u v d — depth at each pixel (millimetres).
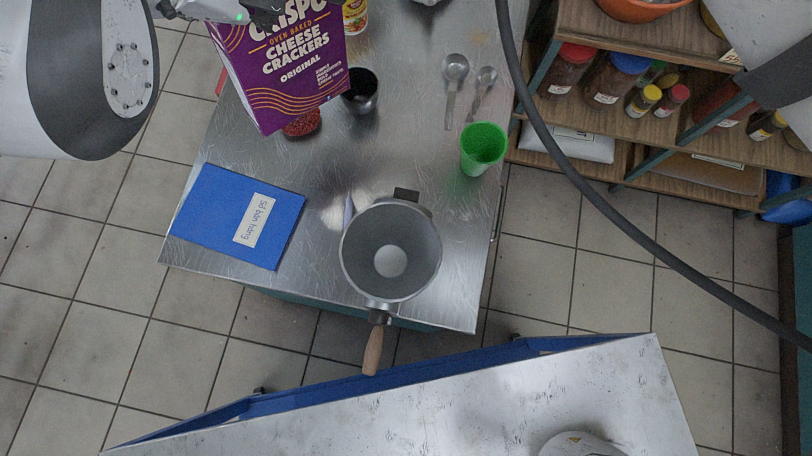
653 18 955
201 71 1834
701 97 1353
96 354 1515
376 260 606
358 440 690
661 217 1684
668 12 1001
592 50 1149
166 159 1721
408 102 882
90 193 1678
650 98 1230
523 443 692
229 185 811
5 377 1491
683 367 1531
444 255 795
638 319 1575
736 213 1678
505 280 1608
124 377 1495
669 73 1375
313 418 698
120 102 232
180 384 1492
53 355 1512
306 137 857
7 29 187
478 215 817
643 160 1618
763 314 196
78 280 1585
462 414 703
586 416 705
